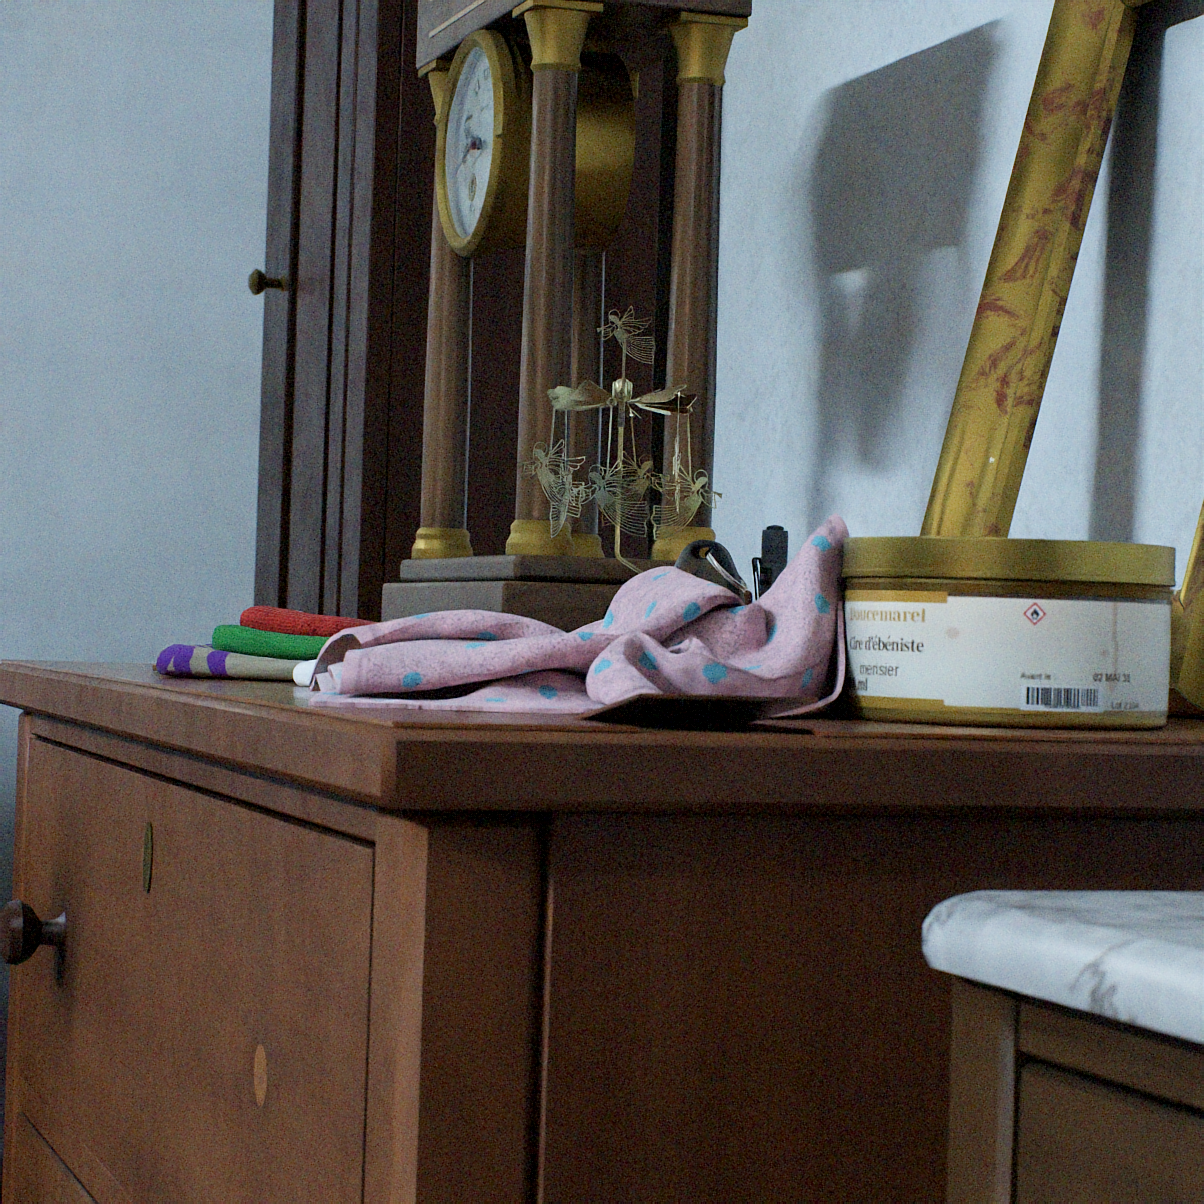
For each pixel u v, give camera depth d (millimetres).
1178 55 1467
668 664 1050
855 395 1832
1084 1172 763
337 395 2038
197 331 2403
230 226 2411
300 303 2165
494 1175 916
